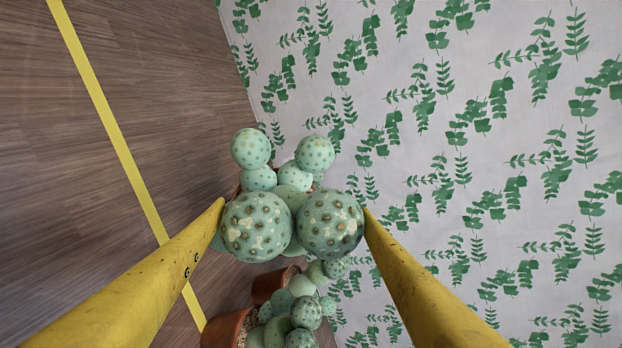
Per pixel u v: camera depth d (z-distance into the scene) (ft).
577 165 1.345
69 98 0.866
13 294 0.664
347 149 1.742
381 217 1.812
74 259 0.789
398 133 1.599
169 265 0.264
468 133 1.469
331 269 1.231
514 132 1.393
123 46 1.081
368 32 1.482
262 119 1.892
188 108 1.335
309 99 1.724
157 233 1.043
